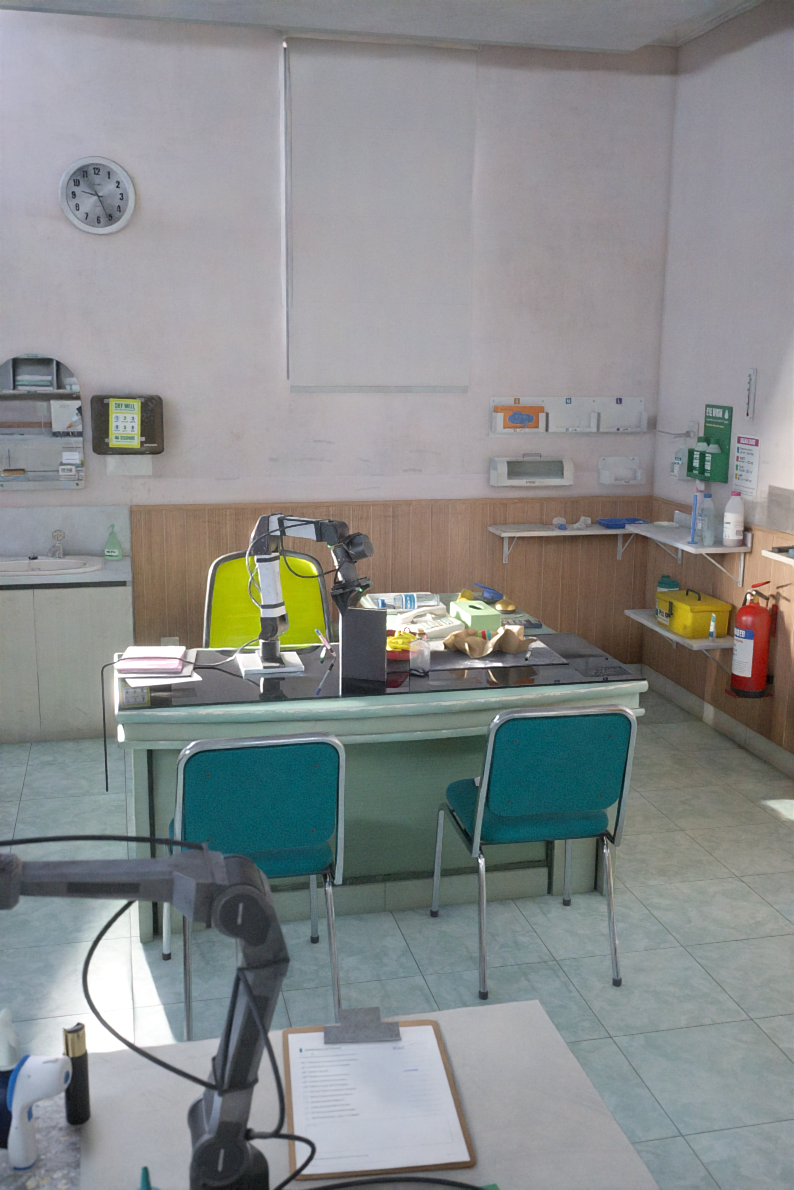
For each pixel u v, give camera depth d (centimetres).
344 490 577.5
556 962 344.3
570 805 321.9
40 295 528.0
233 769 283.6
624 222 581.9
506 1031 174.2
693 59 556.0
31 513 544.3
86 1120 152.5
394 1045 169.7
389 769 366.6
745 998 326.4
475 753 372.2
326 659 383.0
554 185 570.3
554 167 568.5
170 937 342.3
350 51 534.7
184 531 563.2
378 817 369.1
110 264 532.0
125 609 520.9
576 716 310.2
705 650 564.1
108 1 436.7
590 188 574.6
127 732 332.6
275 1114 154.9
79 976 334.0
